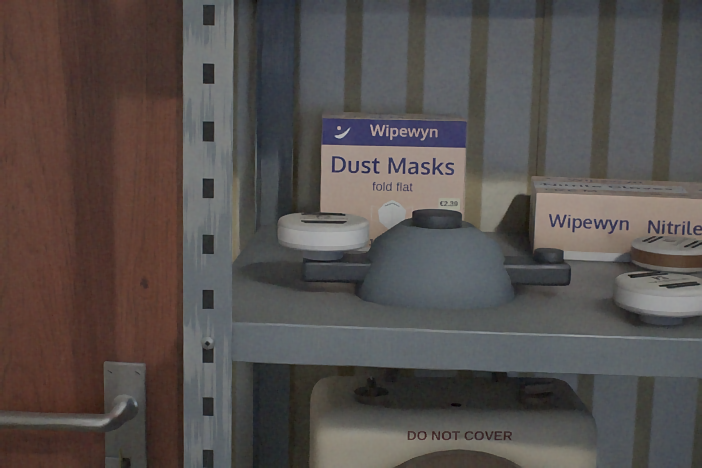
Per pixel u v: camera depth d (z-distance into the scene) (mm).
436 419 1002
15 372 1188
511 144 1280
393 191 1140
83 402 1190
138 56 1126
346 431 995
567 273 961
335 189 1139
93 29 1124
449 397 1043
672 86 1260
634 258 1059
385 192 1140
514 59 1264
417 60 1270
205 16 837
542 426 1004
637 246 1054
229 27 838
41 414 1133
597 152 1277
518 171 1285
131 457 1191
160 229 1154
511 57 1264
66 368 1184
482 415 1007
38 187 1154
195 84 846
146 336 1174
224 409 888
